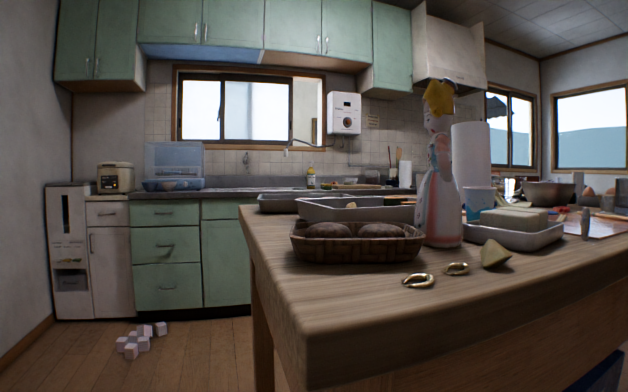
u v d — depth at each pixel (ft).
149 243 6.296
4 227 4.361
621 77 8.945
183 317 6.757
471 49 9.177
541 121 12.722
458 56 8.819
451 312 0.697
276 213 2.378
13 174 4.659
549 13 8.631
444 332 0.695
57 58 5.909
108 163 6.355
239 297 6.983
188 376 4.750
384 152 10.023
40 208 5.629
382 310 0.673
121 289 6.366
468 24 10.366
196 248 6.628
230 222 6.840
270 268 1.002
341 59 8.226
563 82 11.466
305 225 1.322
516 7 8.698
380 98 9.829
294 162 9.091
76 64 6.072
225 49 7.393
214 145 8.338
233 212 6.850
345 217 1.560
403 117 10.192
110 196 6.184
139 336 5.459
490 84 11.477
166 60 7.805
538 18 9.094
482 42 9.005
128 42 6.436
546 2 8.051
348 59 8.233
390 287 0.815
